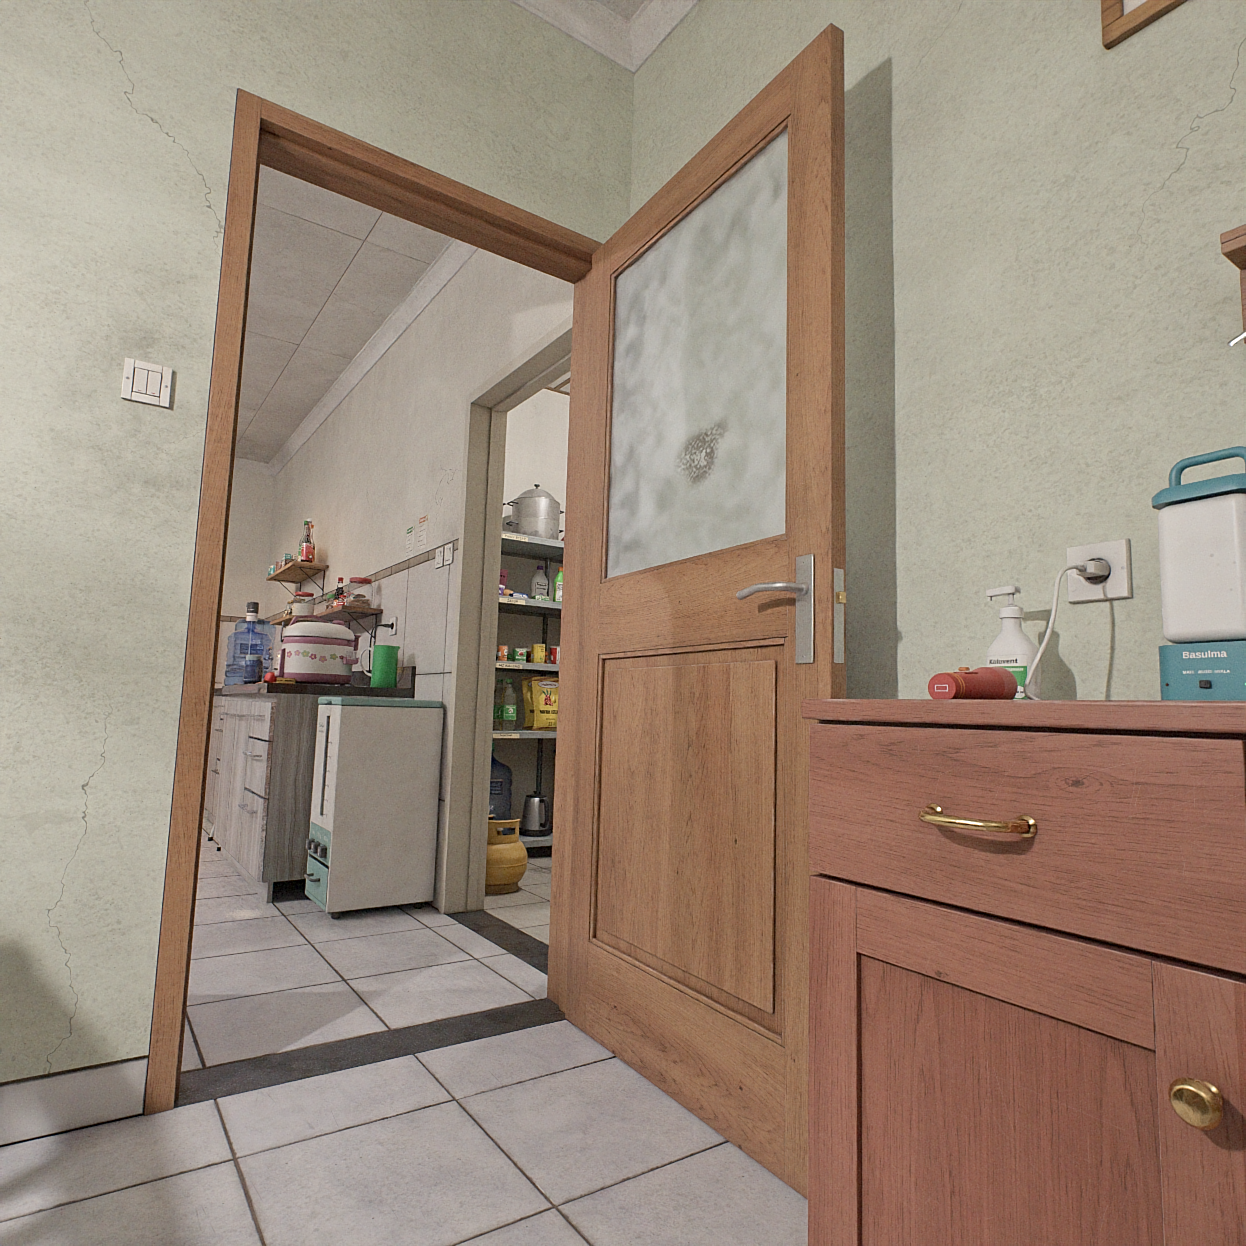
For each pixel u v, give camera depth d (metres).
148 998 1.493
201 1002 2.032
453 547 3.206
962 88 1.407
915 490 1.415
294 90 1.779
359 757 2.922
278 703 3.121
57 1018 1.413
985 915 0.769
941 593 1.353
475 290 3.263
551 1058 1.764
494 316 3.074
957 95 1.415
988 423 1.309
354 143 1.841
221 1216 1.193
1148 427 1.107
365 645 4.106
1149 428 1.106
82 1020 1.434
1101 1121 0.665
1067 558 1.173
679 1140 1.442
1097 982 0.670
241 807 3.253
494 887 3.310
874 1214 0.835
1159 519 0.954
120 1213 1.192
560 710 2.209
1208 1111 0.573
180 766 1.545
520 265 2.914
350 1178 1.297
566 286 2.597
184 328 1.615
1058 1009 0.694
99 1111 1.438
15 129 1.478
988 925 0.753
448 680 3.135
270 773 3.094
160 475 1.570
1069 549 1.172
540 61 2.167
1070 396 1.201
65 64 1.531
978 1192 0.746
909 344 1.453
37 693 1.432
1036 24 1.301
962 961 0.771
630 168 2.321
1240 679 0.865
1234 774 0.604
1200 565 0.909
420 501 3.595
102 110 1.561
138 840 1.503
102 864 1.468
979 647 1.287
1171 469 0.977
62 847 1.436
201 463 1.614
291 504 6.009
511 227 2.094
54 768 1.438
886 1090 0.836
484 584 3.140
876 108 1.568
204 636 1.586
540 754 4.639
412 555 3.618
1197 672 0.901
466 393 3.246
